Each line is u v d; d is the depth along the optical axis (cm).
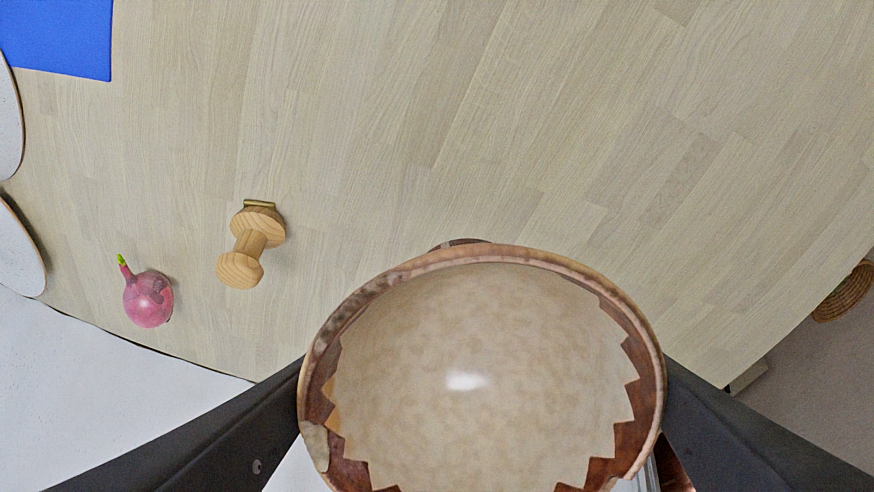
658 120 33.9
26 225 43.8
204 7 27.8
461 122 35.3
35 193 40.0
